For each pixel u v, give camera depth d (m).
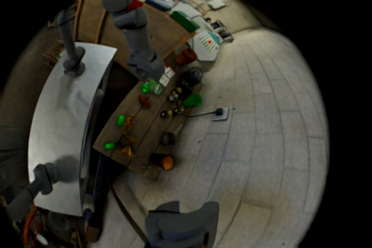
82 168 0.889
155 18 0.403
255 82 0.368
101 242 0.666
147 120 0.557
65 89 0.319
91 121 0.919
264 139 0.261
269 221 0.129
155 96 0.573
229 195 0.283
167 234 0.080
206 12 0.832
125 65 1.092
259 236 0.125
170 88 0.626
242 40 0.658
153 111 0.558
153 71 0.273
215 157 0.407
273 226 0.107
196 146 0.525
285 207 0.105
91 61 0.362
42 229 0.432
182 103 0.685
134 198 0.684
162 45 0.681
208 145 0.468
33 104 0.527
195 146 0.530
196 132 0.578
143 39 0.182
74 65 0.252
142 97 0.507
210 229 0.096
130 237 0.482
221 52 0.928
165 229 0.085
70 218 0.850
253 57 0.422
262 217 0.155
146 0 0.201
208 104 0.620
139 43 0.190
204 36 0.777
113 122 0.464
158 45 0.693
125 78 1.197
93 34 0.590
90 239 0.662
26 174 0.500
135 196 0.688
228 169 0.336
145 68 0.267
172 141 0.622
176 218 0.106
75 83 0.344
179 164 0.550
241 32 0.820
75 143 0.383
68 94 0.334
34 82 0.439
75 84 0.345
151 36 0.607
